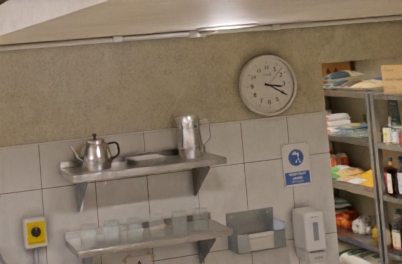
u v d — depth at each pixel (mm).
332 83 7052
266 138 4247
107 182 3992
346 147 7644
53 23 1479
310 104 4335
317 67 4363
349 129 6858
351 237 6751
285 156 4266
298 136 4299
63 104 3962
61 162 3926
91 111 3998
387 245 6233
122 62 4061
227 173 4172
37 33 1988
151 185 4054
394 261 6504
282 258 4222
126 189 4017
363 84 6543
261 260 4189
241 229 4167
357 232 6807
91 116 3997
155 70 4106
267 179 4231
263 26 3194
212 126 4168
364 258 6679
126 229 3990
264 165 4233
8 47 2907
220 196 4152
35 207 3885
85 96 3995
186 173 4110
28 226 3806
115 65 4050
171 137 4102
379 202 6320
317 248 4119
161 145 4084
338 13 2409
